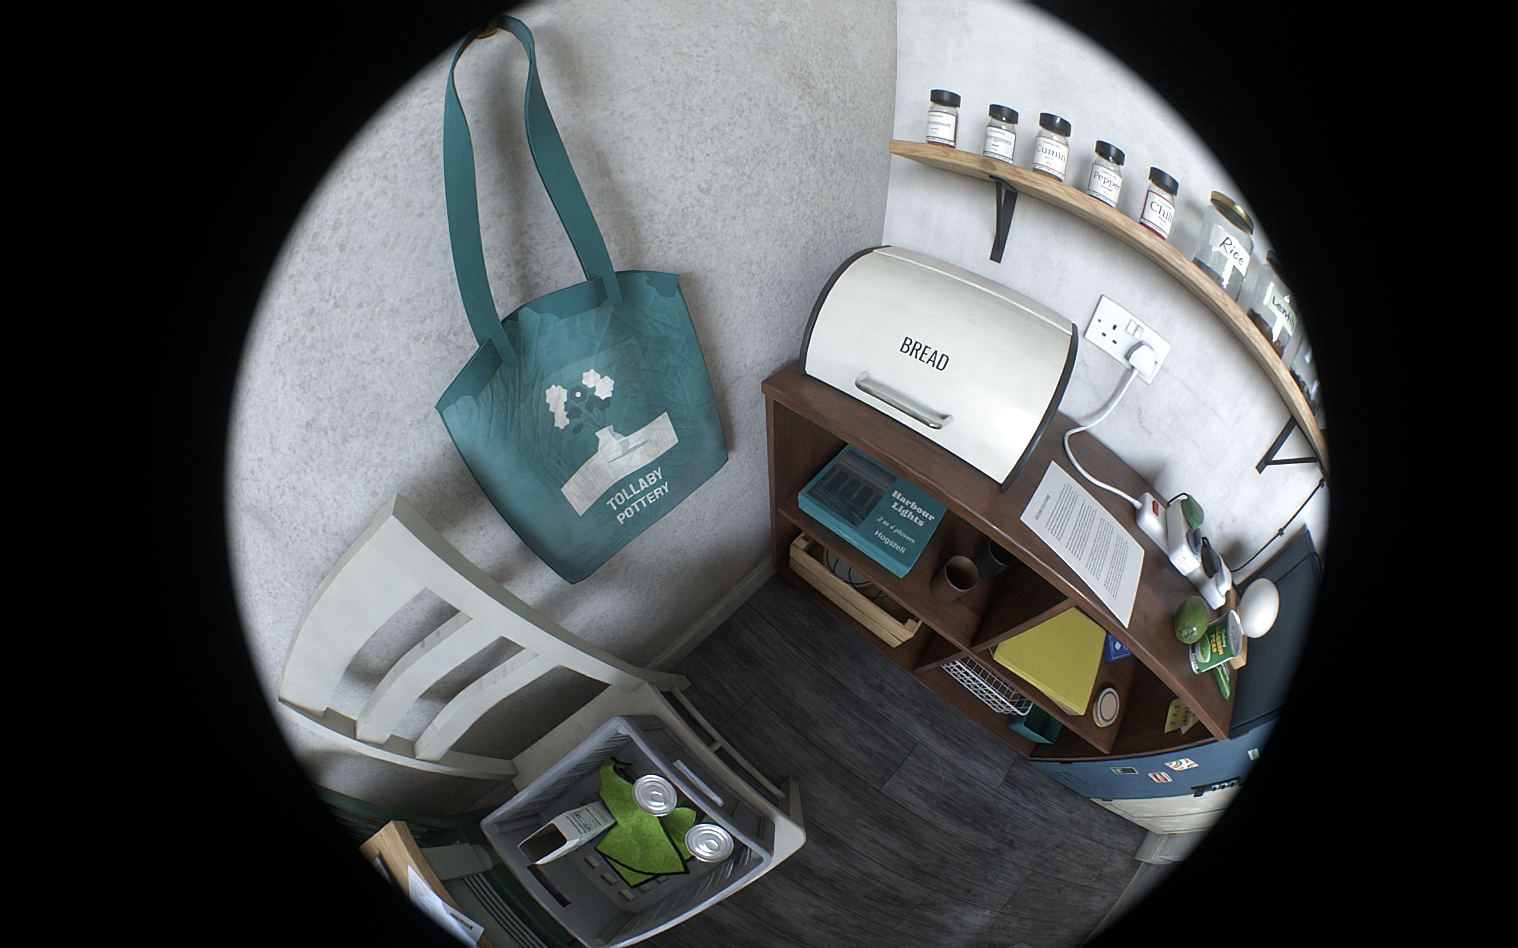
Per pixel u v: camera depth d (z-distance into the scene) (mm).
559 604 431
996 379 307
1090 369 376
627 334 268
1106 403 381
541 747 398
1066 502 333
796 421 577
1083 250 268
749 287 382
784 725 814
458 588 195
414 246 94
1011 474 326
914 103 258
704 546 682
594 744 320
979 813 567
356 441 121
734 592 938
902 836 565
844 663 924
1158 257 130
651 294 270
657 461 381
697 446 430
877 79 221
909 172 374
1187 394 236
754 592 1063
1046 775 588
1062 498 337
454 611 274
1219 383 169
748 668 921
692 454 429
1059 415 442
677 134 183
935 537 674
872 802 651
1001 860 422
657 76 119
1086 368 381
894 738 770
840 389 449
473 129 62
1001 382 304
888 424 412
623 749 415
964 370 325
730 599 932
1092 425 400
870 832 588
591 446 308
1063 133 125
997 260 387
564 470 290
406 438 166
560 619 448
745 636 982
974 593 592
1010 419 307
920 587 608
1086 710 396
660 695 537
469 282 136
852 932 334
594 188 177
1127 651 432
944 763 700
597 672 394
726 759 748
